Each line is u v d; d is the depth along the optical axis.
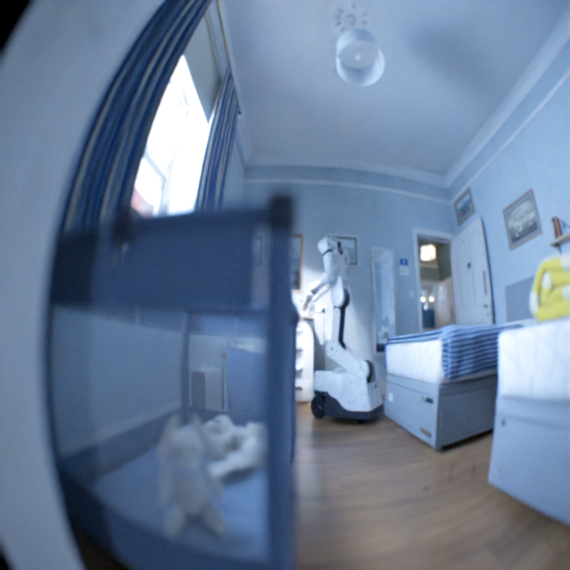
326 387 2.099
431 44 1.556
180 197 1.714
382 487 0.939
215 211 0.349
